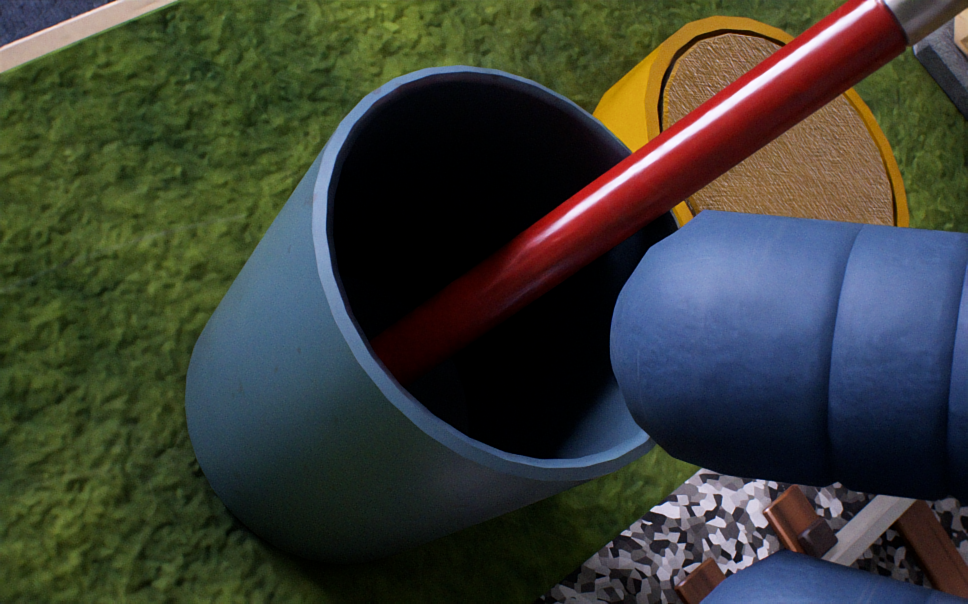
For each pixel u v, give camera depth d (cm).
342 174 20.6
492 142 21.4
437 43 27.6
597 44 29.5
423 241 23.1
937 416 8.0
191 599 21.6
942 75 34.1
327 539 21.6
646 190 20.3
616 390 21.2
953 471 8.1
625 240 21.5
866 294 8.1
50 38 24.0
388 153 21.1
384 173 21.6
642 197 20.3
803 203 27.7
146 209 23.6
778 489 27.1
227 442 21.3
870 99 32.9
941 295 8.0
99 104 23.9
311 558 22.5
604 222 20.4
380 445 18.7
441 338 20.9
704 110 20.2
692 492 26.5
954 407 7.9
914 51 34.3
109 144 23.7
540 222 20.7
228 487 21.9
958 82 34.0
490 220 22.5
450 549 24.0
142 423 22.3
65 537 21.1
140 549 21.5
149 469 22.1
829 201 28.1
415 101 20.1
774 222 8.6
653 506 26.1
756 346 8.2
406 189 22.1
